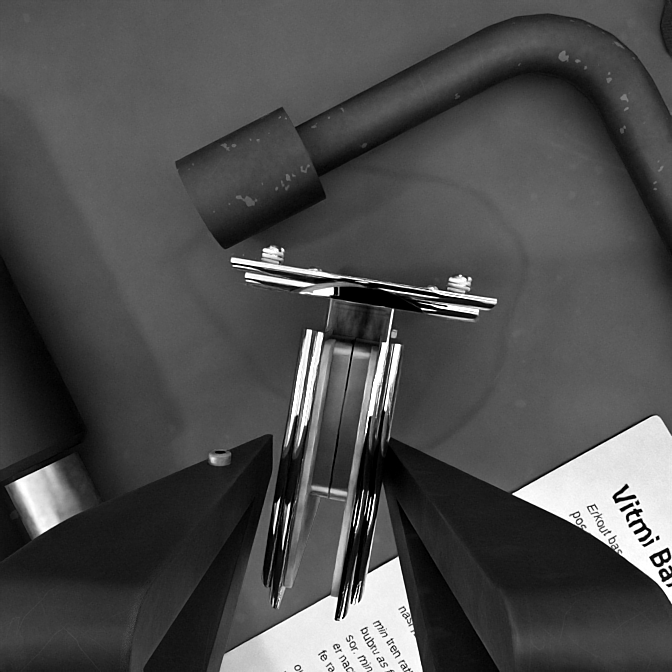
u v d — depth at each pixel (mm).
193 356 209
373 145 184
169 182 206
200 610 106
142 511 90
